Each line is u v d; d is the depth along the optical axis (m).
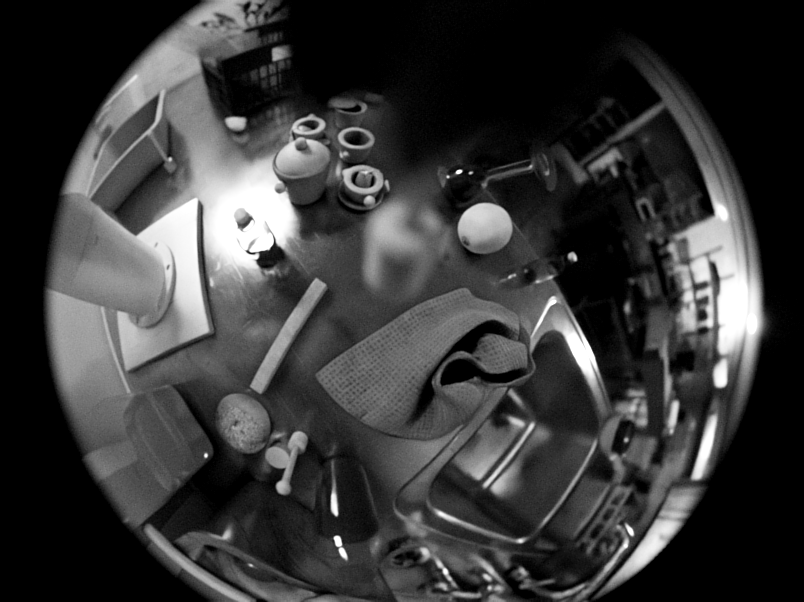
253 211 0.242
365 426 0.235
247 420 0.171
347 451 0.222
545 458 0.482
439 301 0.291
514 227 0.373
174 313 0.173
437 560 0.200
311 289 0.233
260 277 0.233
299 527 0.135
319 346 0.240
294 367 0.226
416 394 0.224
